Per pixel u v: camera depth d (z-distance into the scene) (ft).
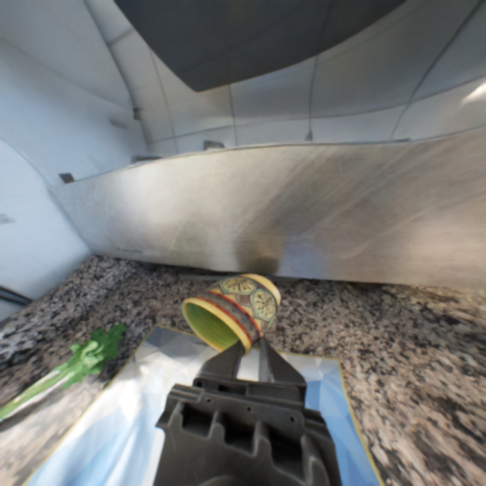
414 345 0.663
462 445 0.472
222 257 0.767
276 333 0.842
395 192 0.412
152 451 0.473
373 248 0.543
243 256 0.730
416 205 0.414
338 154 0.399
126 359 0.729
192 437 0.196
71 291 0.952
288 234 0.605
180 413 0.204
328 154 0.406
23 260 0.806
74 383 0.590
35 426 0.569
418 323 0.752
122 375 0.656
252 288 0.551
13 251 0.774
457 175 0.351
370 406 0.510
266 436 0.188
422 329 0.723
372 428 0.476
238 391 0.254
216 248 0.741
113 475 0.462
